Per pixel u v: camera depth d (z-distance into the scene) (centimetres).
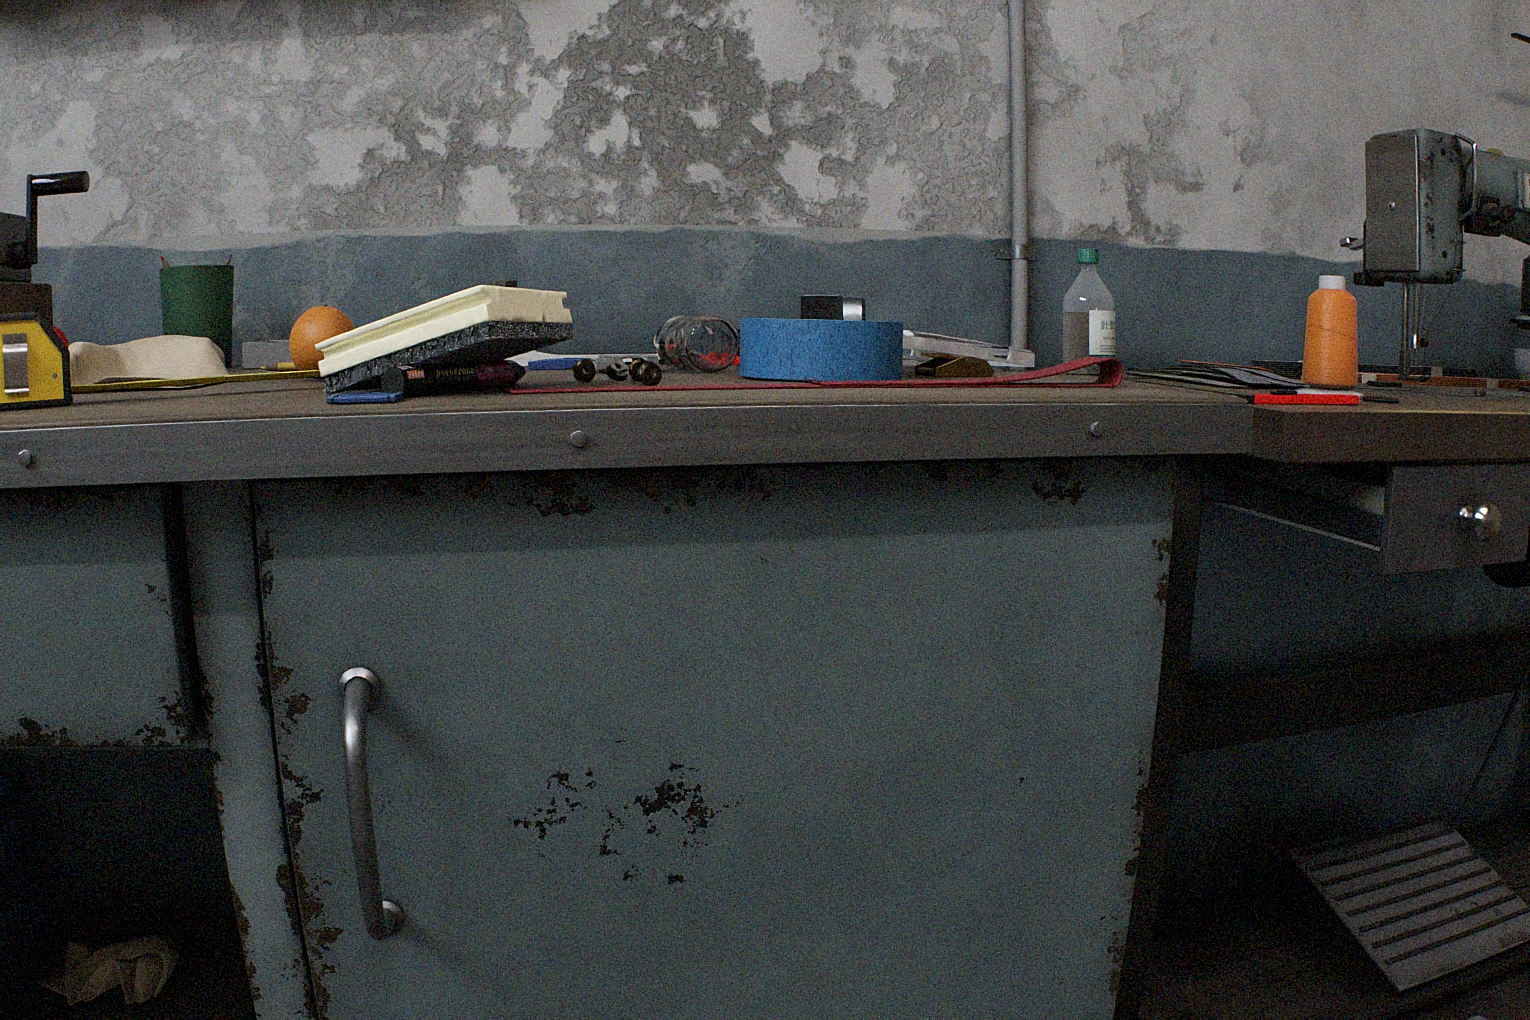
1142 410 55.4
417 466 48.7
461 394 56.2
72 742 49.4
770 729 56.6
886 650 57.2
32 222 81.9
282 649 51.0
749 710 56.2
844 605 56.3
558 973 56.5
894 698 57.7
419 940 54.6
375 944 54.2
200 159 108.0
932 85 122.5
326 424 47.6
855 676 57.0
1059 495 57.8
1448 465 78.8
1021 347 127.4
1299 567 143.2
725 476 54.0
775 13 117.7
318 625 51.2
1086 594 59.1
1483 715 156.9
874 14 119.9
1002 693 59.0
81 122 104.4
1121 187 129.1
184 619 55.3
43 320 53.1
